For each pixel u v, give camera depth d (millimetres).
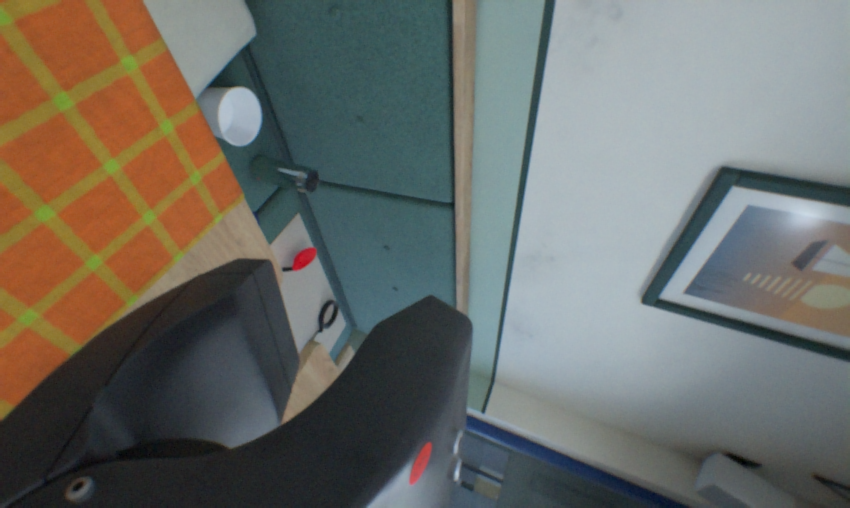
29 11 338
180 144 495
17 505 72
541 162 887
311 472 75
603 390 1489
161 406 110
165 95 462
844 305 829
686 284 958
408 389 93
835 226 723
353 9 723
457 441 105
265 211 1082
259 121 876
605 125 769
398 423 85
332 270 1490
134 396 100
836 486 1324
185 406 119
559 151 849
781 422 1200
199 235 556
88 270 434
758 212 762
